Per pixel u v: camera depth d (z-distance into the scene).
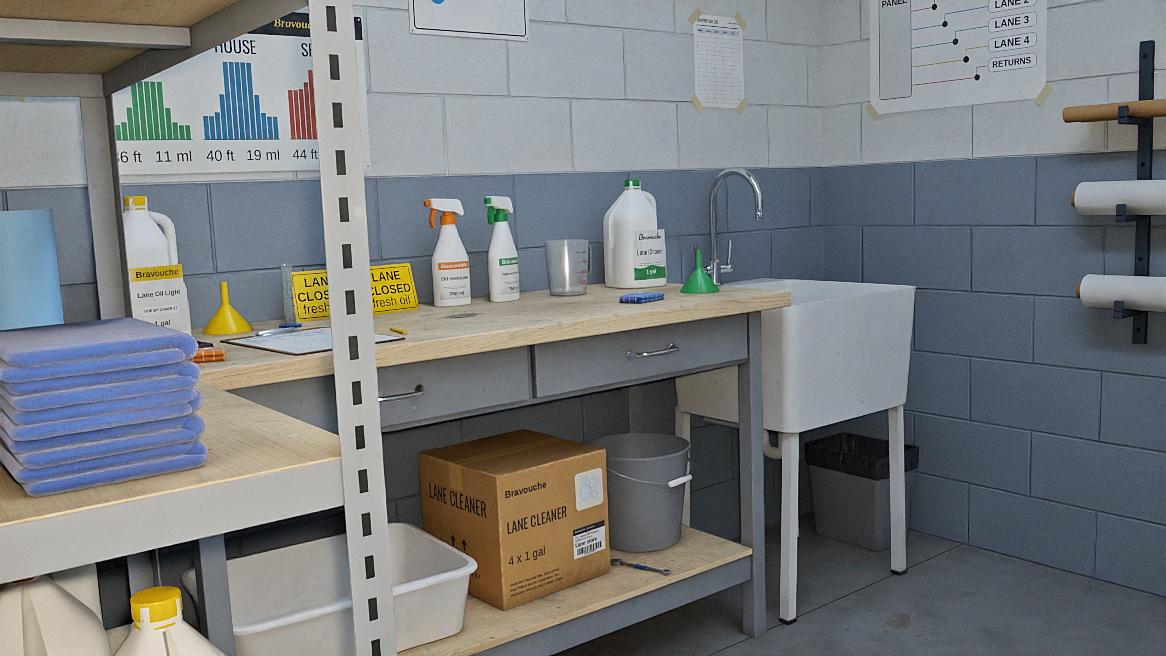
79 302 2.064
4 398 0.776
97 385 0.771
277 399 1.758
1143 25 2.592
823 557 3.142
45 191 2.008
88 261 2.069
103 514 0.725
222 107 2.208
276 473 0.803
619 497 2.539
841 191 3.424
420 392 1.885
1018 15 2.857
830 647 2.523
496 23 2.622
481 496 2.238
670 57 3.005
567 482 2.320
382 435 2.518
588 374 2.181
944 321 3.166
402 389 1.907
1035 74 2.838
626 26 2.893
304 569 2.281
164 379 0.796
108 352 0.770
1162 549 2.704
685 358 2.356
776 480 3.452
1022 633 2.546
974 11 2.962
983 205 3.015
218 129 2.207
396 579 2.397
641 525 2.544
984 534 3.135
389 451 2.534
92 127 1.466
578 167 2.827
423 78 2.509
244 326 2.112
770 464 3.426
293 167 2.319
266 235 2.296
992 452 3.082
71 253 2.047
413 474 2.581
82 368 0.757
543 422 2.822
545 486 2.278
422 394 1.890
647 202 2.719
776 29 3.277
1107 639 2.486
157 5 0.996
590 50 2.820
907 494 3.210
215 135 2.204
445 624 2.094
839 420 2.704
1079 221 2.789
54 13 1.007
